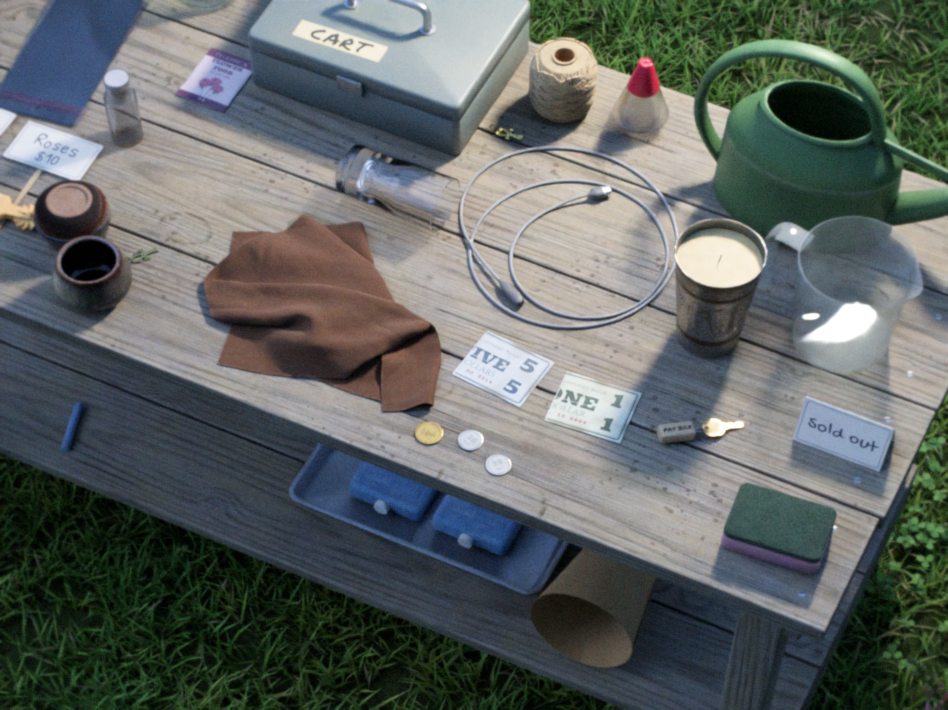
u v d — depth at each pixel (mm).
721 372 2421
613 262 2501
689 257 2343
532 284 2484
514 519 2343
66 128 2602
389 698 3045
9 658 3074
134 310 2461
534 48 2673
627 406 2395
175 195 2549
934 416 2410
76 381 3000
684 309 2373
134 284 2481
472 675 3060
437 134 2561
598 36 3701
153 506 2895
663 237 2517
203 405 2980
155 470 2925
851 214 2449
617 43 3693
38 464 2936
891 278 2405
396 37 2568
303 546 2864
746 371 2422
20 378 3002
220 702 3026
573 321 2457
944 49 3653
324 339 2407
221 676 3061
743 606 2281
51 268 2492
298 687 3048
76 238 2444
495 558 2855
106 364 3015
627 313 2459
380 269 2494
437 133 2559
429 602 2821
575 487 2341
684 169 2574
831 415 2342
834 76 3652
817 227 2472
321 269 2473
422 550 2832
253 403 2396
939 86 3608
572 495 2336
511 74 2638
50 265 2494
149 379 3002
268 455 2938
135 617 3098
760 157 2431
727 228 2362
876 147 2407
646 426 2383
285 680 3052
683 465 2357
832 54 2351
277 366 2419
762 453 2365
